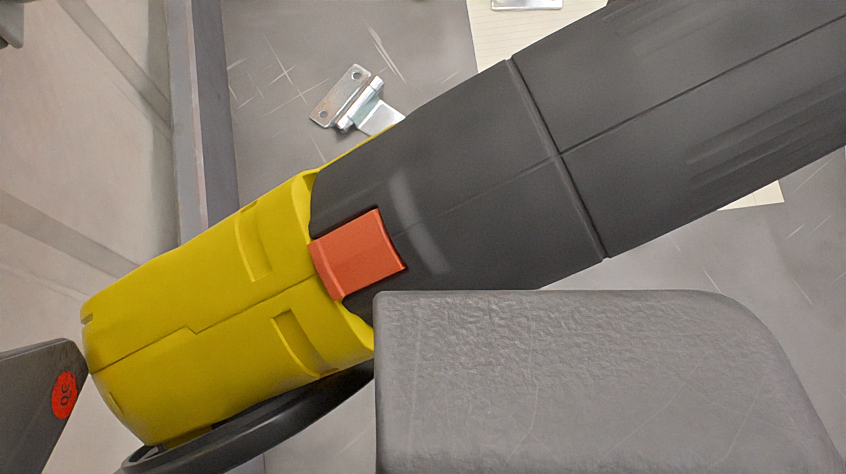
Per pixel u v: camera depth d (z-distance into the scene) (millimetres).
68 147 334
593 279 466
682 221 100
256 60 537
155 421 137
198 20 475
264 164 507
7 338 259
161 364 130
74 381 140
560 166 92
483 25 536
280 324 115
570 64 93
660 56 89
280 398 134
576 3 538
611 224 95
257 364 119
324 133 513
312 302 110
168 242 444
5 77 290
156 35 495
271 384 121
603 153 90
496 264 100
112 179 377
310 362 116
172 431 136
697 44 89
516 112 94
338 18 545
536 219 95
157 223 431
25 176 291
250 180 503
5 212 281
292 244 110
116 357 135
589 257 101
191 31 456
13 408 119
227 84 525
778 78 88
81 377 143
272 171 505
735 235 470
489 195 95
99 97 380
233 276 117
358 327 110
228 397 126
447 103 103
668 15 92
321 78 528
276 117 519
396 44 535
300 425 129
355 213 104
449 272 101
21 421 122
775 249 466
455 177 97
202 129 436
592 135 90
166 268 126
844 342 443
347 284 106
